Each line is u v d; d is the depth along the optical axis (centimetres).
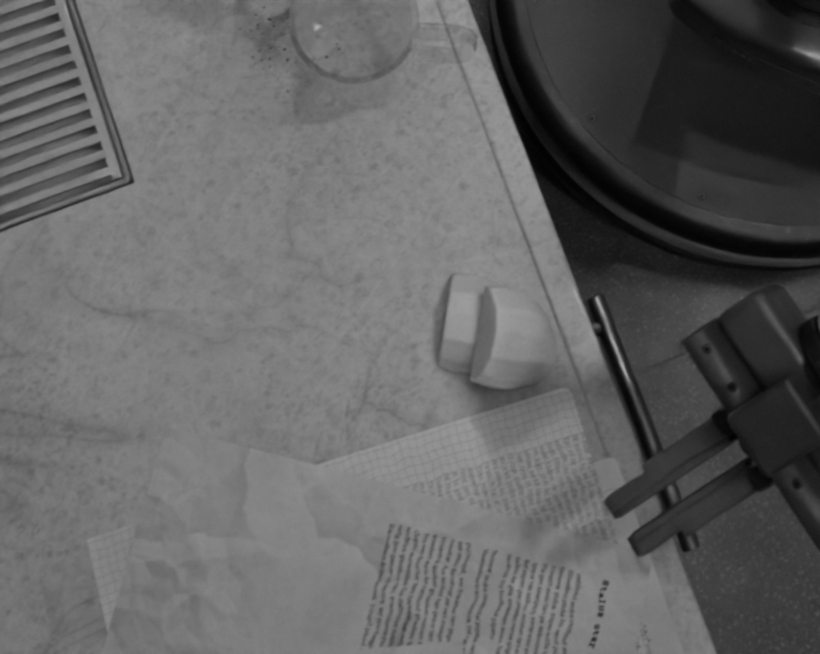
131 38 109.4
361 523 102.4
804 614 184.9
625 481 103.1
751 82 171.9
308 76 108.8
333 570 101.8
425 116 108.2
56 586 102.1
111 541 102.5
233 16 109.7
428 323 105.3
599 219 194.4
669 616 101.4
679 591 101.7
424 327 105.2
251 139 107.9
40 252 106.4
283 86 108.7
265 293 105.7
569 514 102.6
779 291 84.4
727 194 169.4
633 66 172.4
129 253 106.4
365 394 104.3
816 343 80.7
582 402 104.2
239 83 108.7
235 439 103.8
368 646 101.0
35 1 110.1
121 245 106.5
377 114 108.2
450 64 108.9
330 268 106.1
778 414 79.2
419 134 107.9
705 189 169.6
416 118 108.1
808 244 168.7
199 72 108.9
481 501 102.7
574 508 102.7
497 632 101.0
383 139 107.8
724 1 140.8
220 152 107.7
